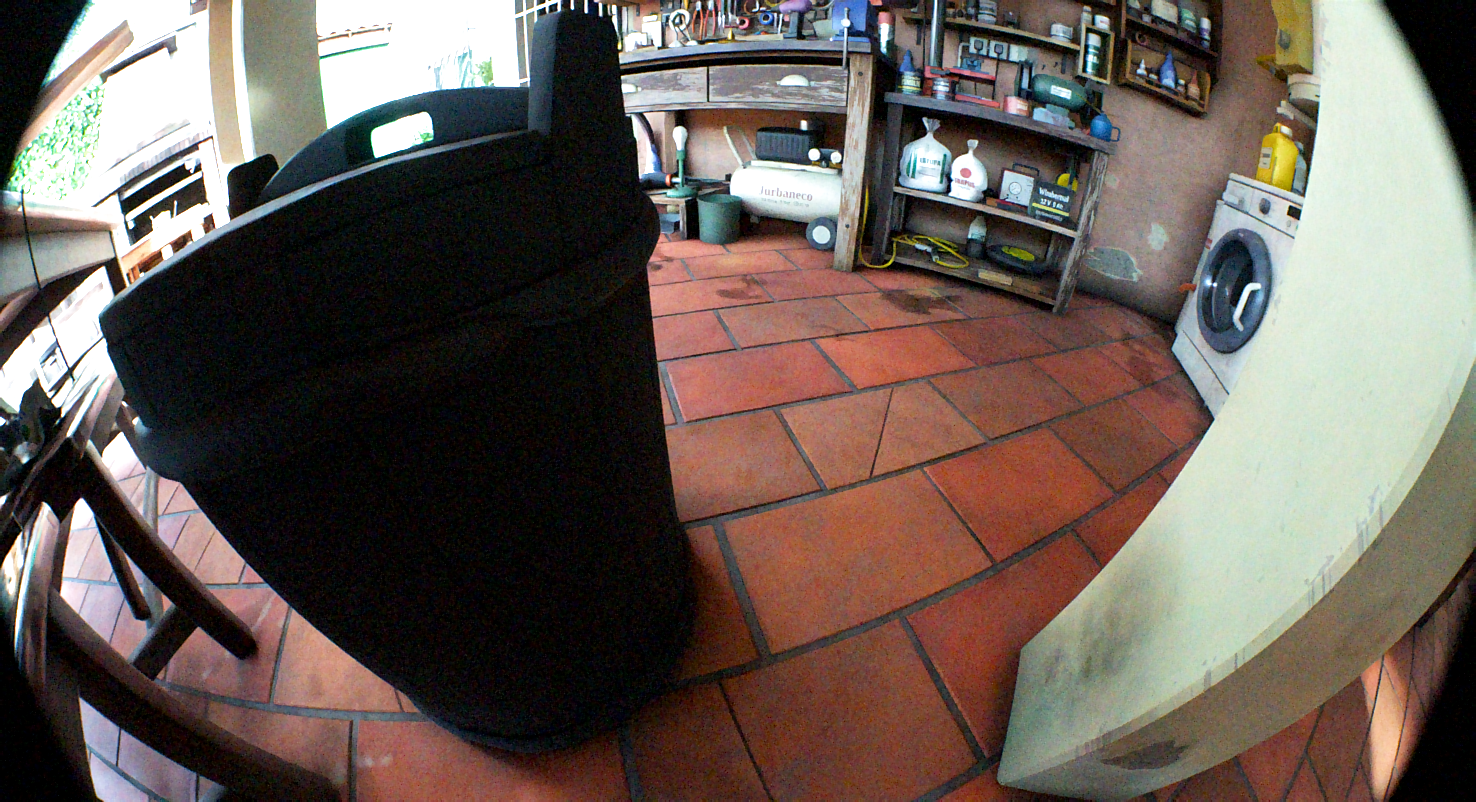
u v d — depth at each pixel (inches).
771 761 14.82
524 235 6.42
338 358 4.61
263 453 4.16
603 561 11.40
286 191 8.54
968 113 42.32
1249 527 5.85
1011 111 39.59
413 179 4.57
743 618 20.45
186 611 9.80
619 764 14.46
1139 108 39.65
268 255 3.50
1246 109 27.26
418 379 5.22
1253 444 6.42
